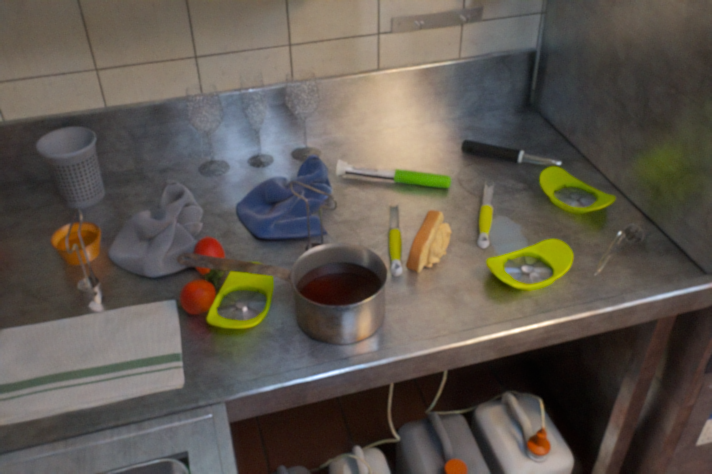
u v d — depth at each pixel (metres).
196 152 1.603
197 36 1.470
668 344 1.424
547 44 1.688
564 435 2.053
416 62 1.654
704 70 1.192
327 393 1.110
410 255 1.274
